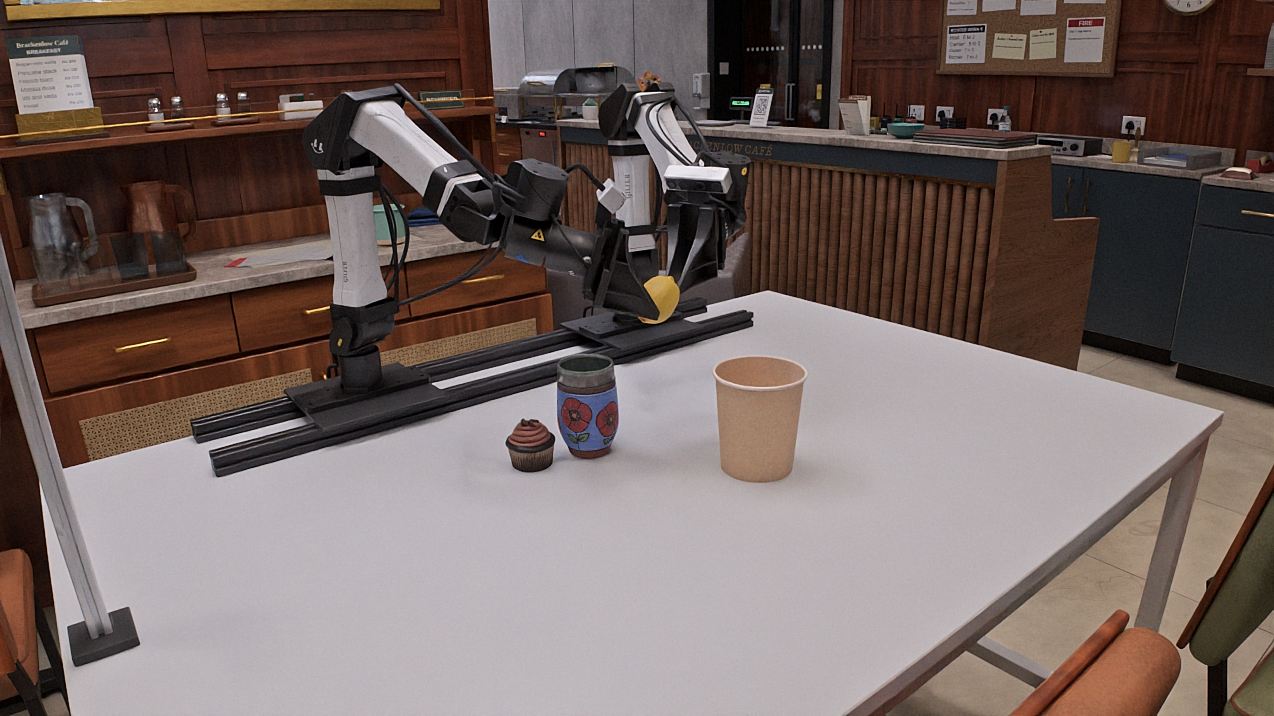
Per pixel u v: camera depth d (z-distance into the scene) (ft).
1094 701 1.792
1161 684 1.883
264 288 6.080
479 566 2.837
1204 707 5.411
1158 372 11.674
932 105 15.615
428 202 3.395
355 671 2.325
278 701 2.203
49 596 6.884
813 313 5.641
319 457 3.683
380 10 7.385
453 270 6.989
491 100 8.255
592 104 13.330
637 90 4.324
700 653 2.378
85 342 5.422
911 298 8.806
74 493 3.370
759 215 10.404
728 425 3.331
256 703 2.194
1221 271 10.434
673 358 4.838
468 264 7.059
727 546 2.920
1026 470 3.377
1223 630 3.492
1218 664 3.566
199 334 5.878
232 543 2.992
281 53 6.960
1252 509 3.316
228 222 6.971
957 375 4.450
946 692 5.774
